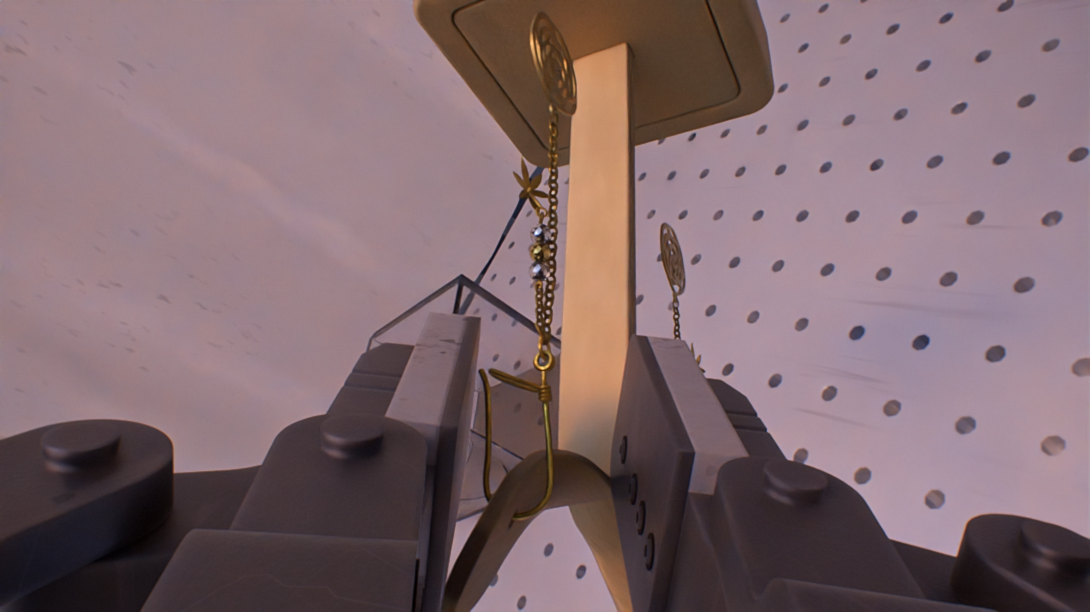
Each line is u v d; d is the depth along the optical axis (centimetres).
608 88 16.0
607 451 12.1
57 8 41.7
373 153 50.7
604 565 13.0
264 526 5.3
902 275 29.8
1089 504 21.6
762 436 8.9
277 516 5.4
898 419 27.0
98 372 44.2
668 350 10.1
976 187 29.4
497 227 56.1
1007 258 27.1
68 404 42.9
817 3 42.6
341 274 51.7
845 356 29.9
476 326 10.1
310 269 50.6
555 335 44.8
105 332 44.9
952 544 23.7
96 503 5.4
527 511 9.2
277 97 47.4
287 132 48.1
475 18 15.9
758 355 33.0
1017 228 27.4
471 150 55.0
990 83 31.4
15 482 5.4
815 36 41.3
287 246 49.7
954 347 26.8
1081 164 26.8
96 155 43.8
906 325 28.6
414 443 6.6
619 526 10.0
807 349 31.3
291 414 50.6
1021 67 30.7
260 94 46.9
